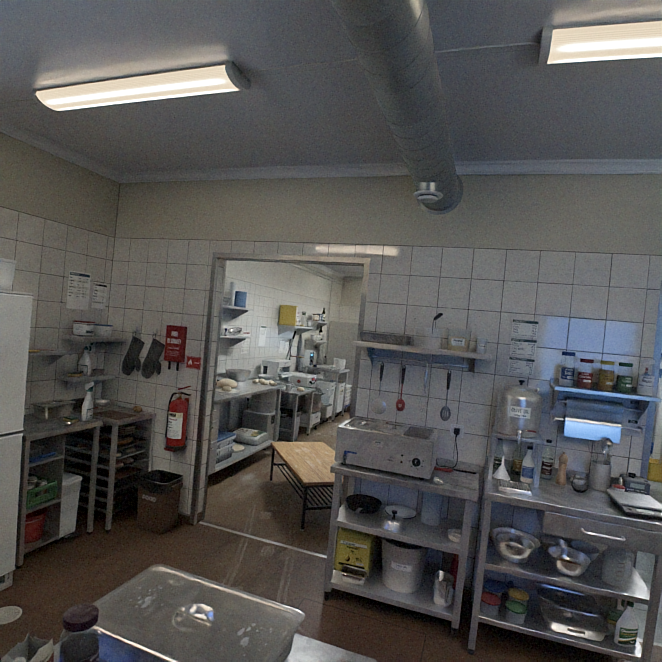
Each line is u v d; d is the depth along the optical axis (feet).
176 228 12.039
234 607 4.100
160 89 7.106
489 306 9.426
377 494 10.147
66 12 5.634
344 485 10.396
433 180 7.968
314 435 22.661
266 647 3.621
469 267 9.568
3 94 8.110
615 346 8.652
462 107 7.222
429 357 9.816
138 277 12.414
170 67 6.802
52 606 7.957
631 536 6.974
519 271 9.243
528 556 7.799
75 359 11.842
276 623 3.934
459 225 9.658
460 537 8.575
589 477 8.488
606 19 4.894
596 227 8.797
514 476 8.752
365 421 9.782
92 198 11.872
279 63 6.459
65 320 11.442
